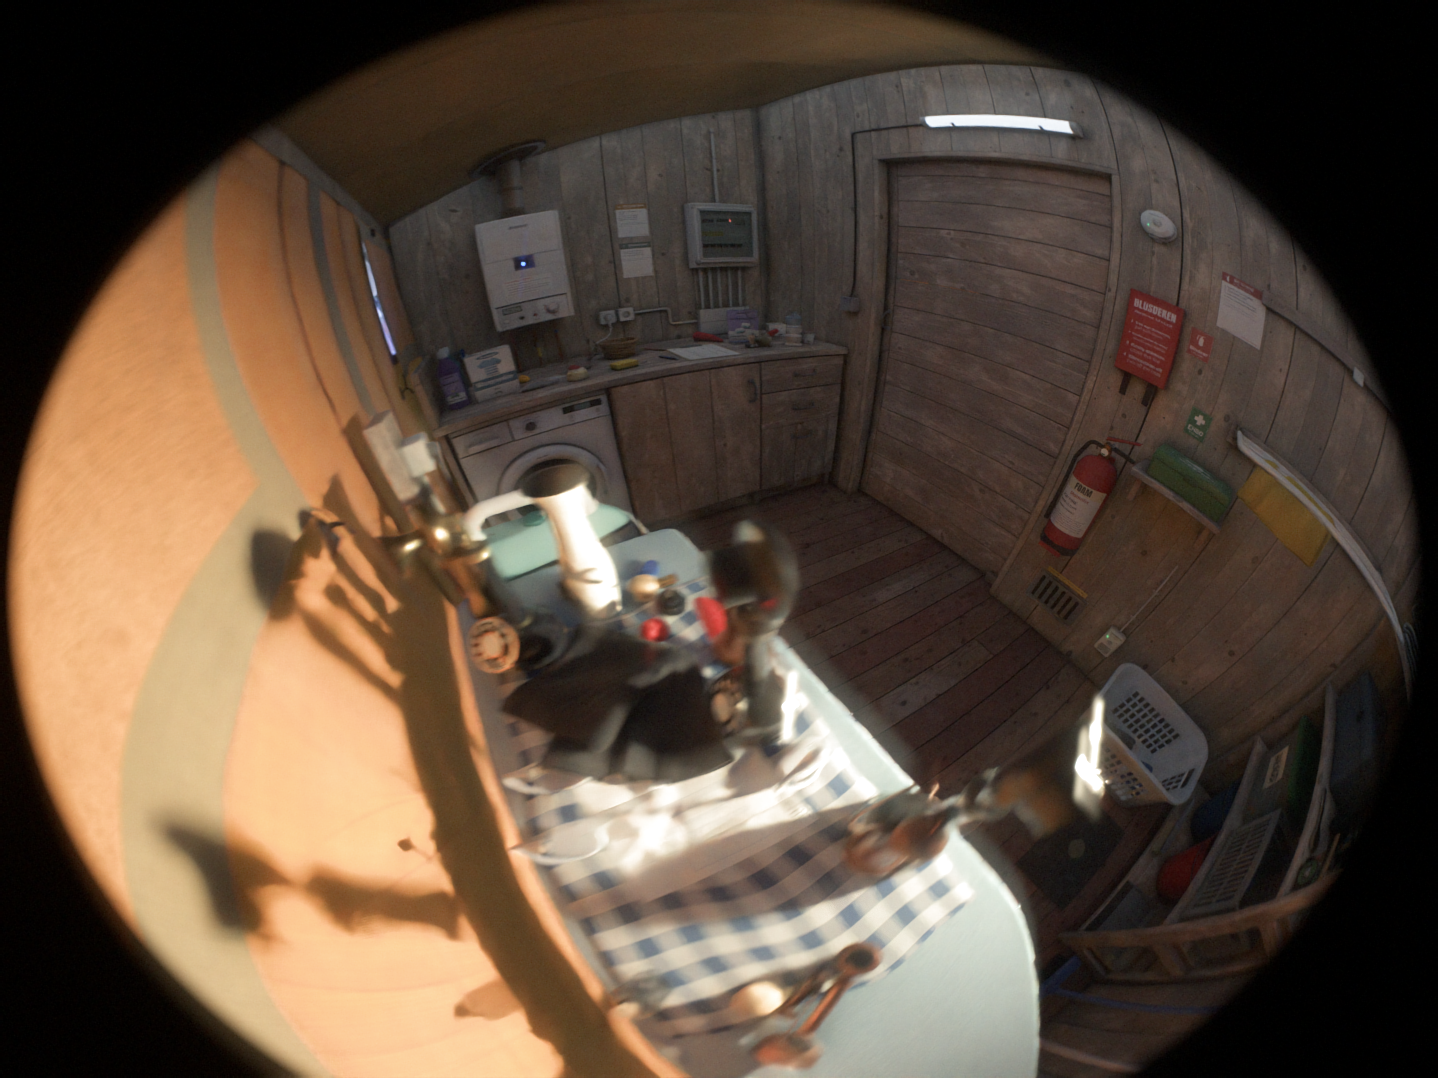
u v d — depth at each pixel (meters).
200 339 0.122
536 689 0.461
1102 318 0.726
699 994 0.224
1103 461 0.893
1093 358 0.849
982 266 0.960
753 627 0.303
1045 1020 0.352
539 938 0.371
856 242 1.251
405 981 0.136
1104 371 0.802
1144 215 0.279
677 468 1.809
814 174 1.089
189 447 0.148
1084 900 0.683
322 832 0.197
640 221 1.344
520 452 1.466
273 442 0.296
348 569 0.472
